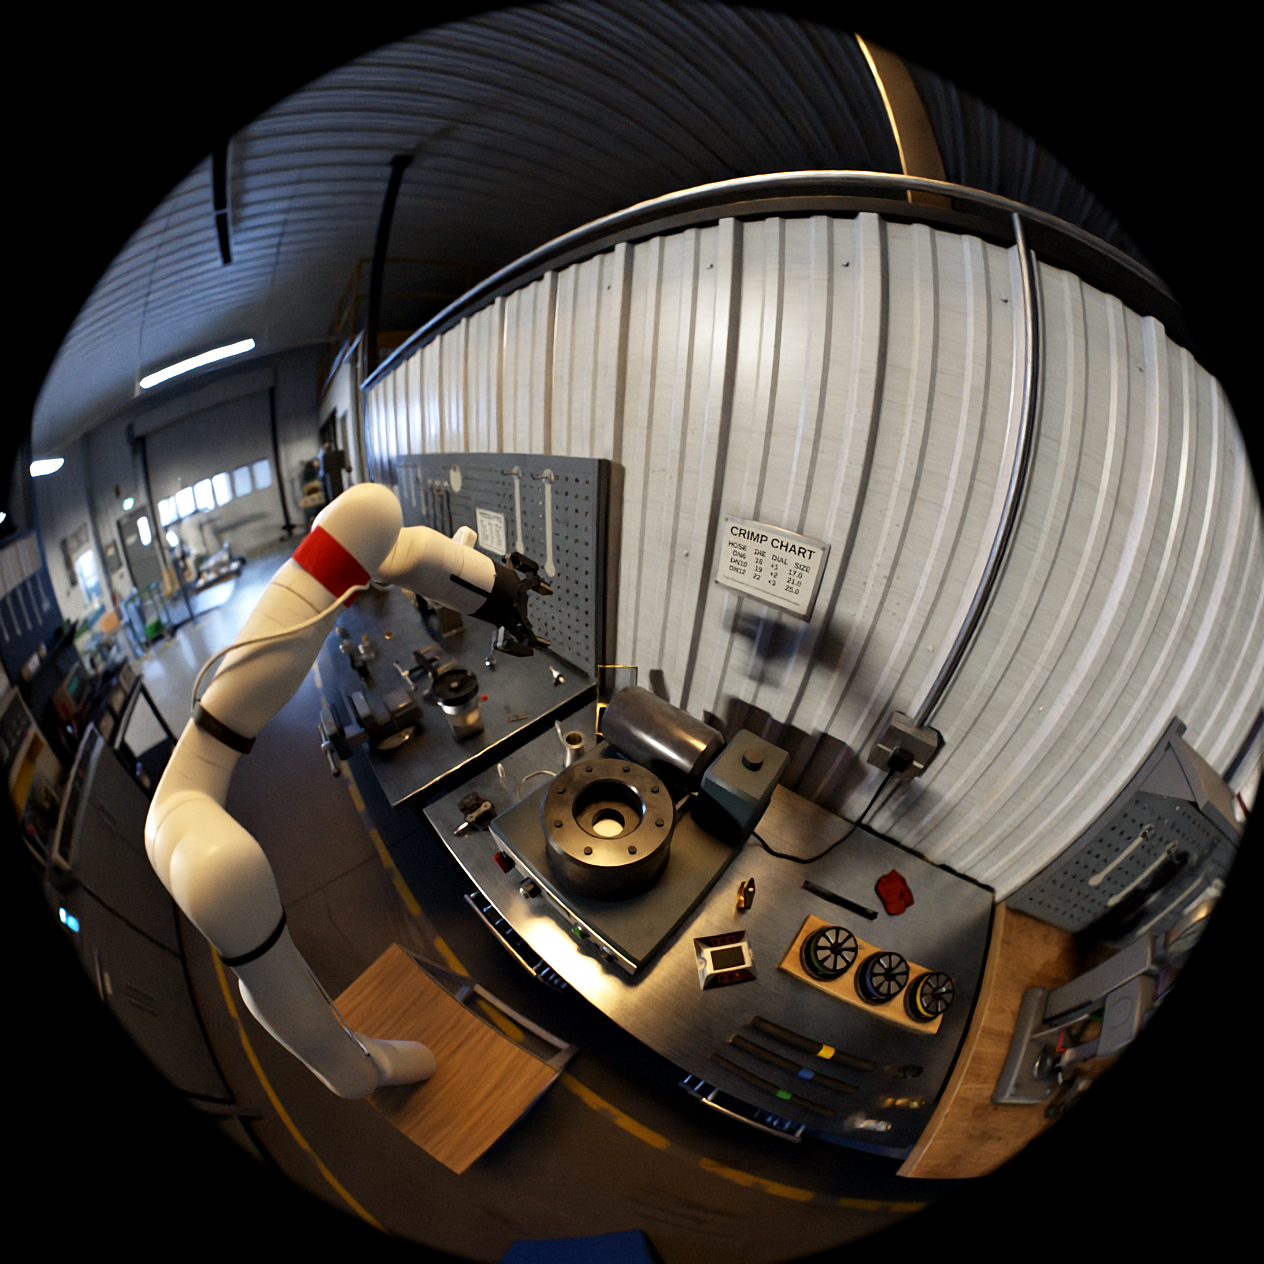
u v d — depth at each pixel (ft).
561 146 3.494
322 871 3.560
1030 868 1.220
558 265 1.992
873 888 1.748
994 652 1.341
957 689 1.555
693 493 2.304
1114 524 0.609
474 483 3.730
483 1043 1.207
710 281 1.526
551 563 3.280
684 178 5.121
